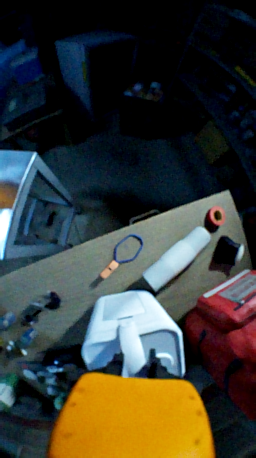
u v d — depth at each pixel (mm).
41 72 701
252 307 222
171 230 414
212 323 279
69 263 377
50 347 350
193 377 363
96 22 598
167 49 646
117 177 1225
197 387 87
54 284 369
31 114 649
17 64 462
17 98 597
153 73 1224
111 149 1236
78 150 1202
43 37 574
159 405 58
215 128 930
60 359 306
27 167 366
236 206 1239
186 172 1303
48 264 370
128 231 400
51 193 1153
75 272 378
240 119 880
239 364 149
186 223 420
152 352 151
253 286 272
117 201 1212
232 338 203
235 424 102
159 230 410
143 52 868
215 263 424
